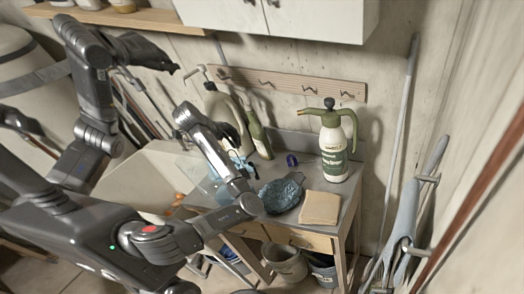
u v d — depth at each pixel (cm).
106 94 59.7
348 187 97.9
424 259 47.8
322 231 85.3
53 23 47.1
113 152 70.5
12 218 49.2
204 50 84.0
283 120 101.0
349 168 105.0
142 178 119.1
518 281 14.2
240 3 54.2
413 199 45.1
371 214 142.7
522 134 14.7
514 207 16.6
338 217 86.8
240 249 129.0
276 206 84.2
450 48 68.5
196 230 60.9
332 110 78.2
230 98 90.8
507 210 17.5
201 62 87.8
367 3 52.3
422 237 57.1
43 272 174.7
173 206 134.2
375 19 62.3
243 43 79.3
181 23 67.5
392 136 96.1
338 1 50.2
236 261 155.8
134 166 114.6
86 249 49.0
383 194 125.8
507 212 17.4
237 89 84.9
